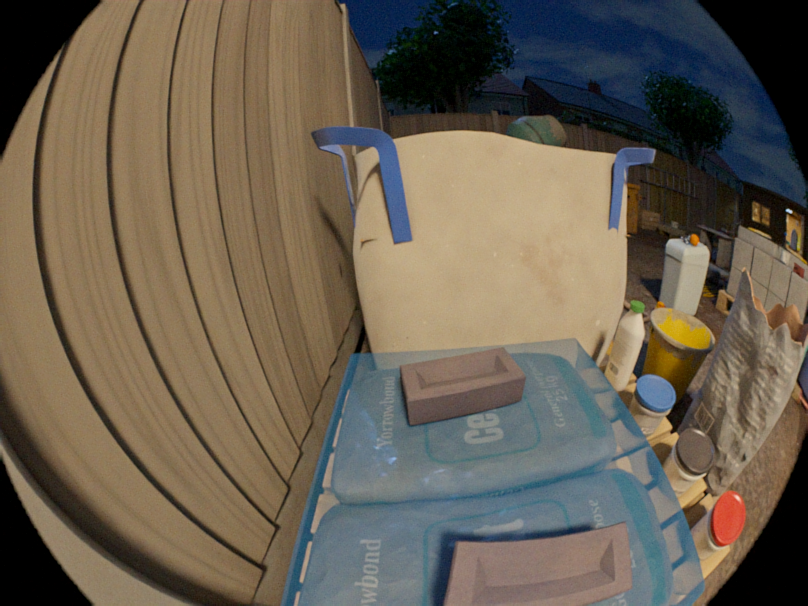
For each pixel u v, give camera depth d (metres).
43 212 0.067
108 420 0.147
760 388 0.169
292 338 0.639
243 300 0.450
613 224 0.622
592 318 0.724
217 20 0.205
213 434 0.321
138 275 0.216
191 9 0.137
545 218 0.635
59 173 0.074
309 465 0.642
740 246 0.774
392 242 0.705
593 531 0.189
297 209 0.691
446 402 0.468
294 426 0.594
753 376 0.205
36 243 0.065
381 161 0.602
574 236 0.652
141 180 0.198
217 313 0.372
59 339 0.097
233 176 0.396
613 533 0.173
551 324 0.733
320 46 0.727
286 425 0.560
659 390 0.456
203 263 0.339
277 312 0.578
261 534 0.350
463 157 0.596
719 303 1.061
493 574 0.187
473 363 0.532
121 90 0.114
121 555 0.076
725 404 0.293
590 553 0.167
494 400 0.484
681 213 4.011
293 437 0.582
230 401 0.373
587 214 0.632
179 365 0.278
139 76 0.129
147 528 0.137
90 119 0.087
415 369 0.529
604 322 0.736
